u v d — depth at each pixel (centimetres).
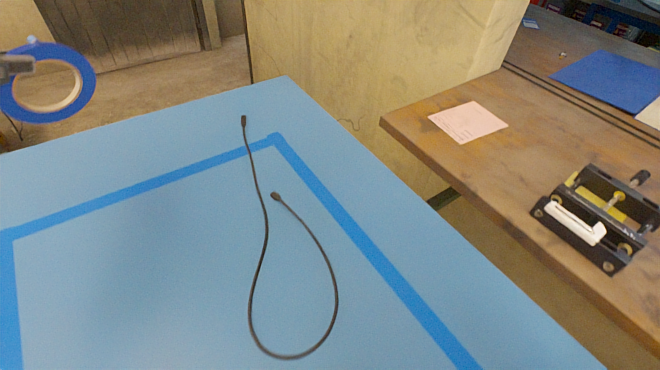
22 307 47.5
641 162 69.5
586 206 54.6
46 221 57.4
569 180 64.2
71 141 71.4
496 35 83.2
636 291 48.8
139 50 260.8
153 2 246.7
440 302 52.1
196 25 285.6
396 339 47.9
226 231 58.5
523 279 97.3
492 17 77.4
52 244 54.5
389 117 74.5
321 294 51.8
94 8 229.1
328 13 126.7
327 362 45.2
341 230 60.2
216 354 45.0
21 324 46.0
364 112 131.3
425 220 63.1
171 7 255.3
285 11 152.7
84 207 59.9
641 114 80.0
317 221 61.2
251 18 186.5
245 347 45.9
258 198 64.0
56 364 43.0
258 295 51.0
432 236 60.6
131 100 234.8
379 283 53.7
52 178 64.0
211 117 80.2
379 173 70.9
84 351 44.2
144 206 61.0
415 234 60.7
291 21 151.6
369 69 119.1
